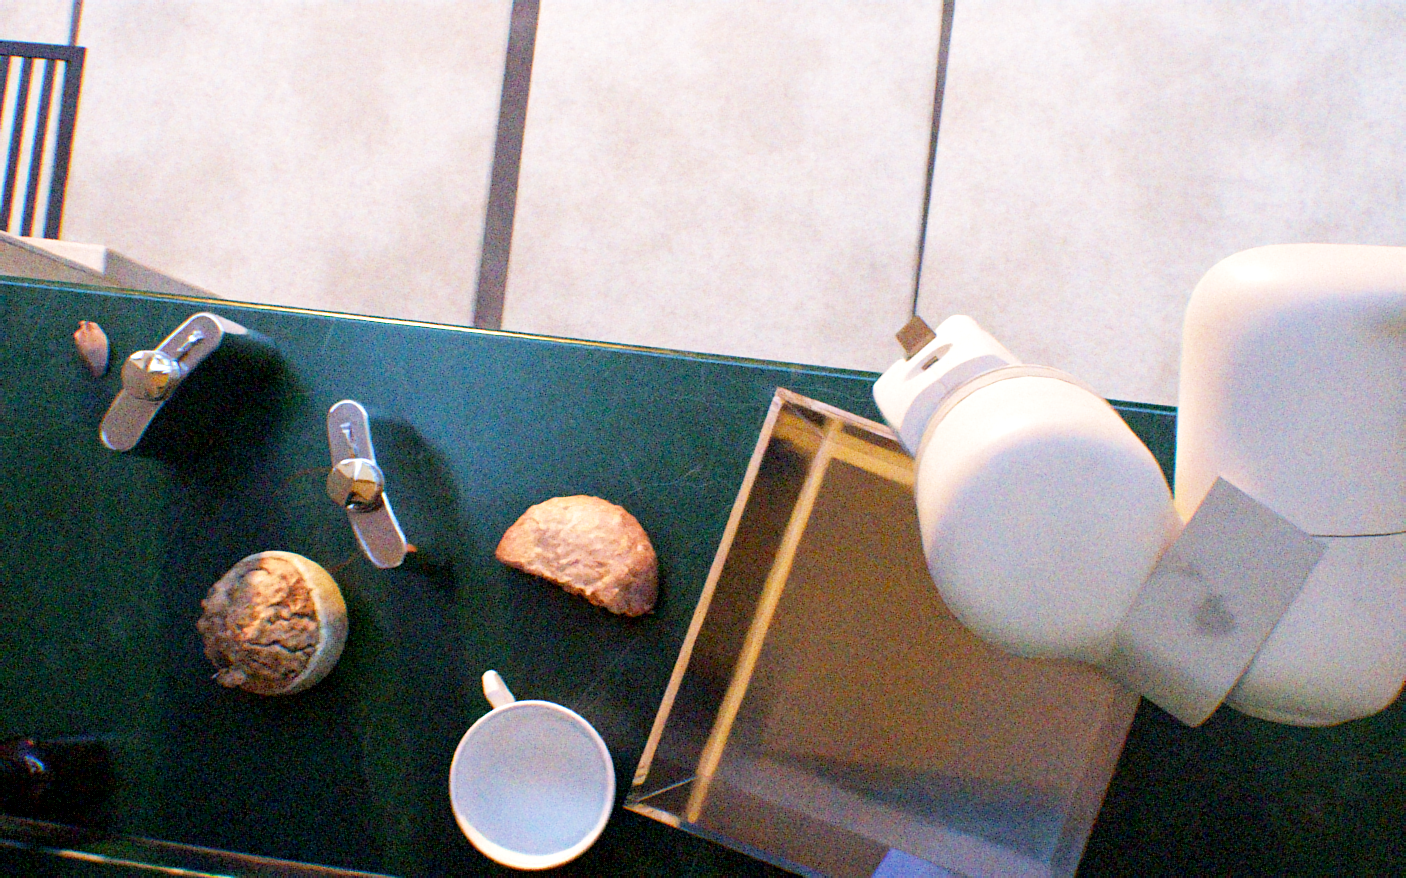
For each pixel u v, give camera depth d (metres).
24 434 1.551
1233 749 1.453
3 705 1.541
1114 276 2.507
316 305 2.601
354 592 1.520
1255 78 2.503
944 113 2.540
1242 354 0.775
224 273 2.615
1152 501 0.778
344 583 1.521
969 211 2.529
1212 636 0.778
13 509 1.549
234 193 2.620
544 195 2.579
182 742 1.526
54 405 1.550
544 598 1.506
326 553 1.523
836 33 2.556
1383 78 2.488
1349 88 2.491
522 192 2.582
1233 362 0.777
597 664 1.499
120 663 1.534
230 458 1.534
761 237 2.550
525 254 2.577
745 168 2.557
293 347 1.535
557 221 2.576
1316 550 0.771
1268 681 0.780
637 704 1.495
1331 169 2.488
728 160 2.560
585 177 2.576
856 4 2.556
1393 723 1.443
